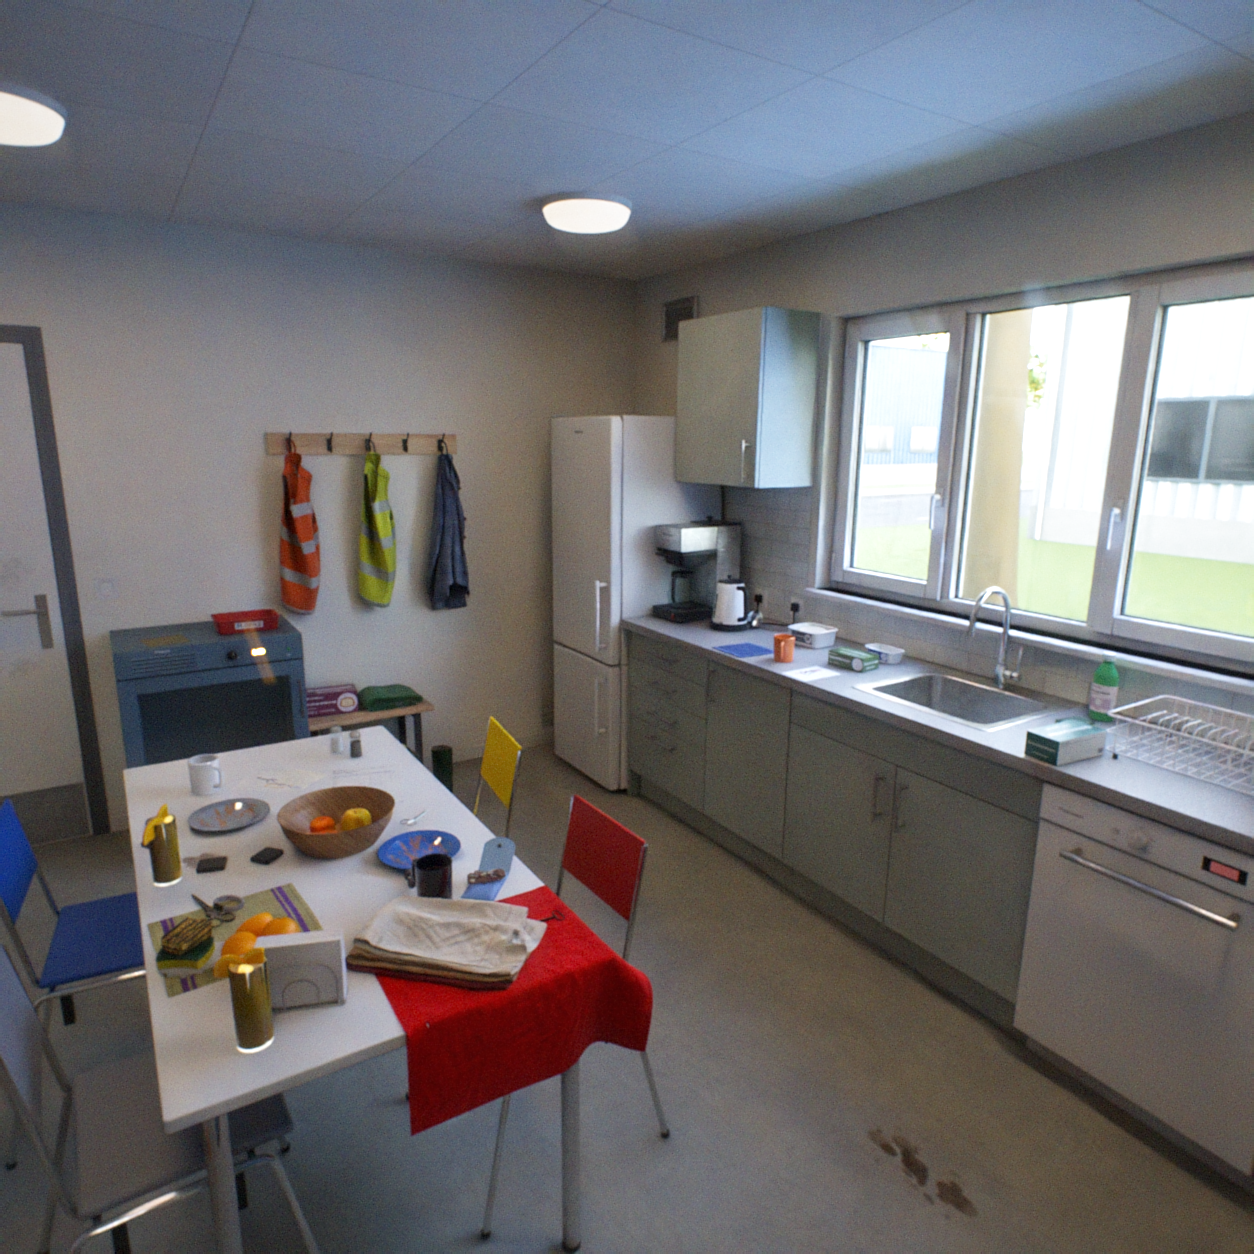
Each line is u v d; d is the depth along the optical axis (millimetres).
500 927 1683
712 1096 2281
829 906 3138
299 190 2984
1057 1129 2181
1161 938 2027
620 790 4244
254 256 3632
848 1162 2076
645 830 3825
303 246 3726
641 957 2889
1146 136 2385
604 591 3971
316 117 2298
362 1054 1412
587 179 2828
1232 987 1905
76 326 3348
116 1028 2521
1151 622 2618
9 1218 1909
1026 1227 1908
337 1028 1459
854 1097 2282
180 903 1843
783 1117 2212
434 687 4465
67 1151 2088
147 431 3546
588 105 2198
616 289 4584
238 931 1652
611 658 3998
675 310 4354
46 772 3582
